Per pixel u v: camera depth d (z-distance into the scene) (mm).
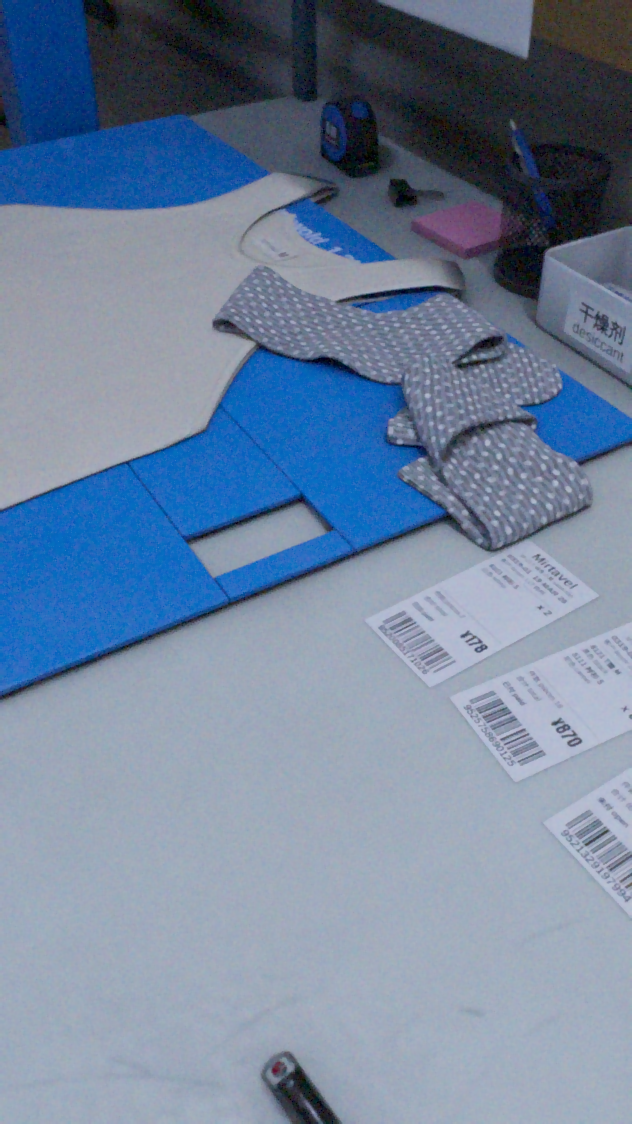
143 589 550
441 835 446
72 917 418
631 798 458
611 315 701
